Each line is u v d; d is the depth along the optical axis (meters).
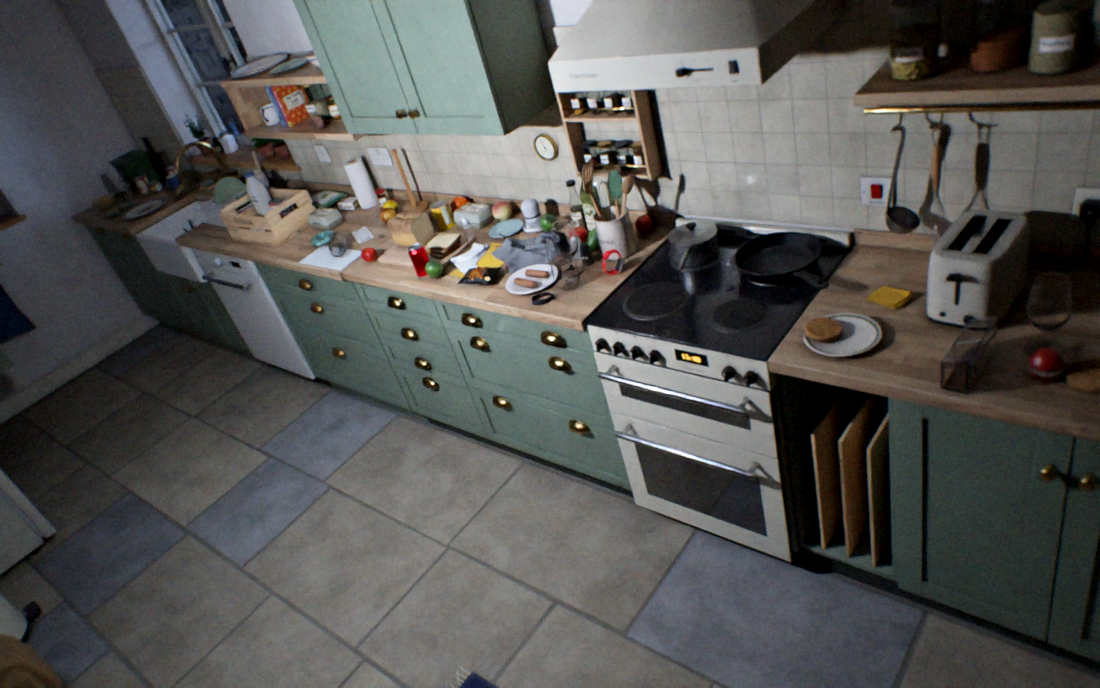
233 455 3.977
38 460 4.470
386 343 3.403
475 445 3.517
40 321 5.040
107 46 4.722
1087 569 1.826
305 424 4.031
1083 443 1.646
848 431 2.137
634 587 2.661
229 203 4.012
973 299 1.846
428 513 3.238
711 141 2.453
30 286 4.964
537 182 3.056
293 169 4.153
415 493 3.362
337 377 3.974
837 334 1.986
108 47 4.721
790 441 2.215
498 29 2.458
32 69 4.772
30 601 3.476
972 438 1.816
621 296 2.475
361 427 3.873
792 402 2.158
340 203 3.771
